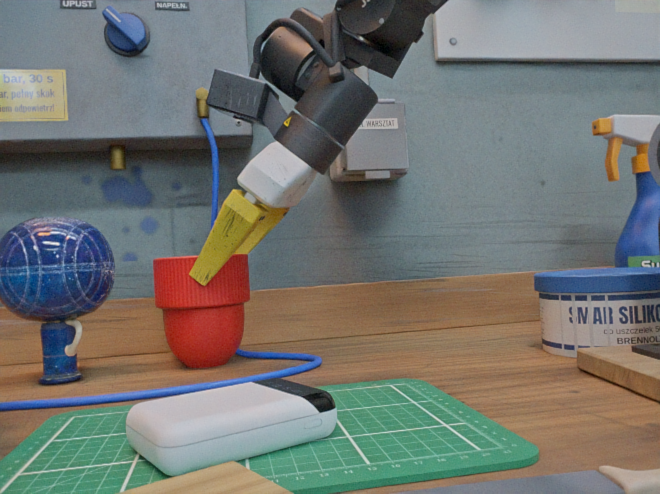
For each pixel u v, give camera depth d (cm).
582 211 74.4
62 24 57.8
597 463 24.3
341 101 49.2
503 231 72.3
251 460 26.2
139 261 64.4
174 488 19.3
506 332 63.3
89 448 29.3
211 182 66.1
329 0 69.1
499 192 72.4
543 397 35.3
